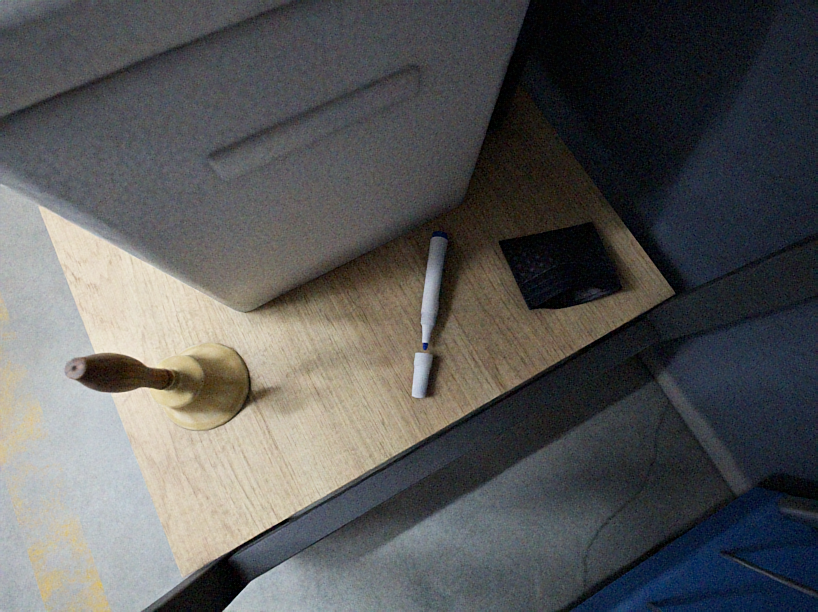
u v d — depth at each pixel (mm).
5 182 168
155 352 397
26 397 578
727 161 349
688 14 321
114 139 172
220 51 163
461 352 402
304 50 179
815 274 262
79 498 548
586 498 558
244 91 182
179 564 353
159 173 199
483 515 551
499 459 568
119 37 140
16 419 571
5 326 602
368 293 415
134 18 137
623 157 449
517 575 534
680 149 383
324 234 340
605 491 561
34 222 642
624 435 579
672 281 473
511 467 566
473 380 395
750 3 283
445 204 411
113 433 569
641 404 590
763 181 331
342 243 372
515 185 447
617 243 432
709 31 314
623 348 423
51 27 128
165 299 410
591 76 434
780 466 463
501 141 460
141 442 377
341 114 216
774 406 430
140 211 215
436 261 405
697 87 342
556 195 445
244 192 243
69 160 170
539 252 410
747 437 487
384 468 393
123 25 137
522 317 411
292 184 259
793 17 266
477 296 416
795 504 391
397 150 284
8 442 563
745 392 456
